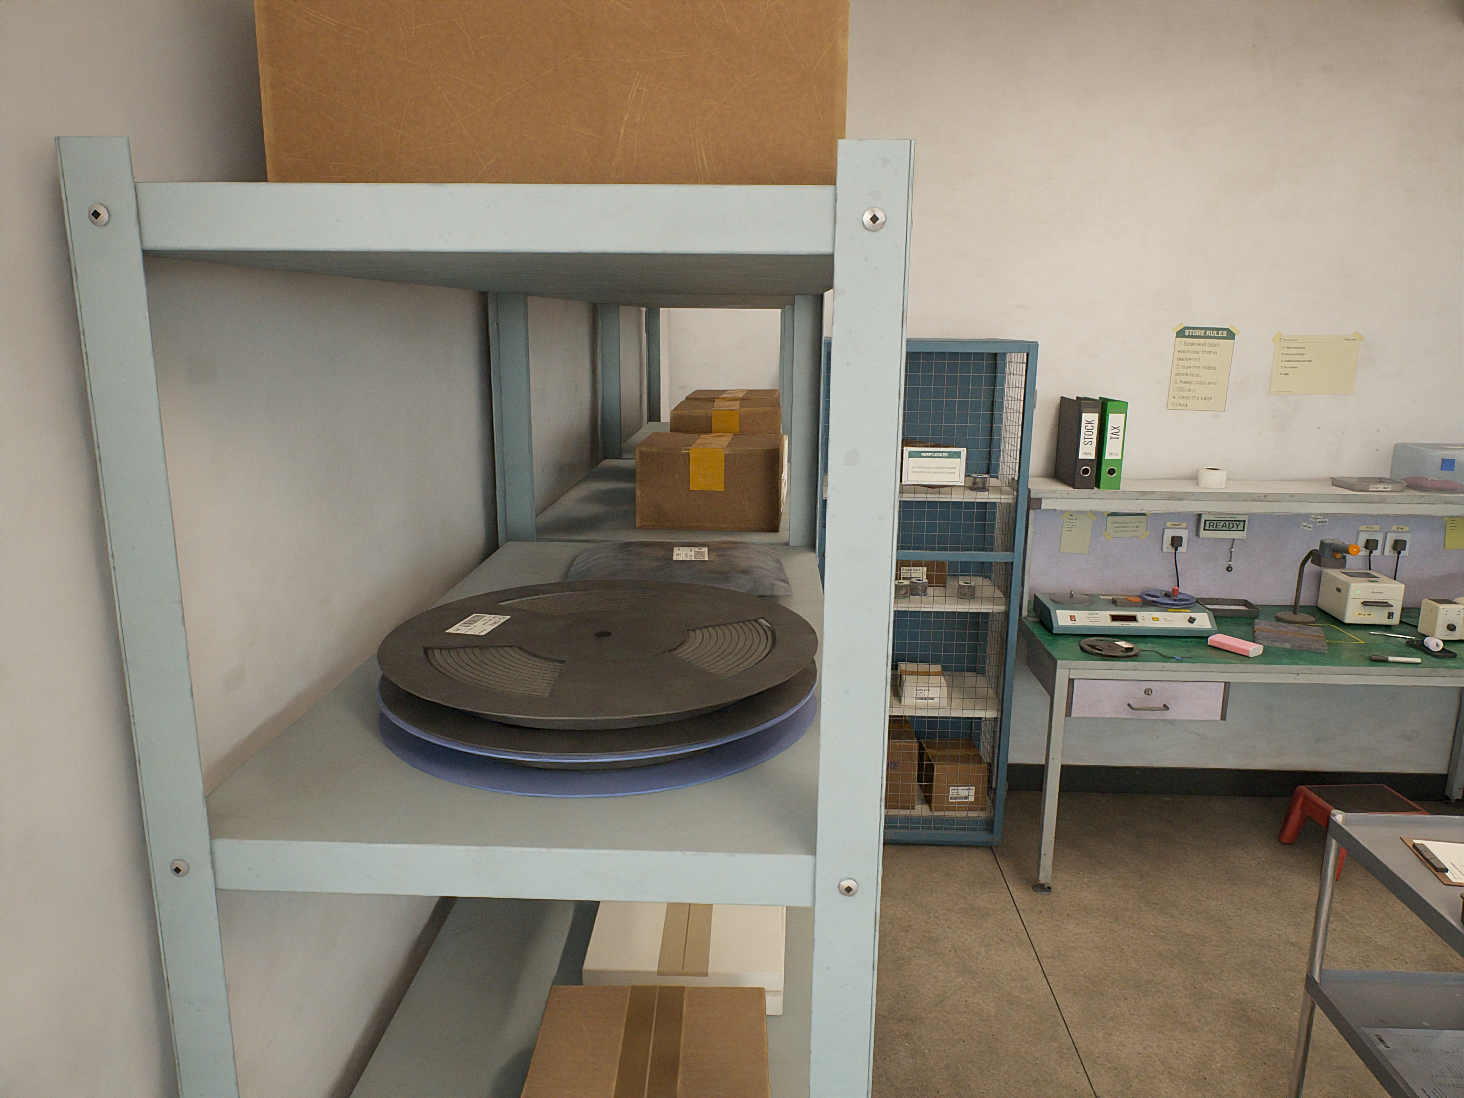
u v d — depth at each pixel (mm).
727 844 555
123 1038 569
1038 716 3879
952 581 3667
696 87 533
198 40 626
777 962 944
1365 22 3308
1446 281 3476
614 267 610
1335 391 3568
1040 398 3614
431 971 988
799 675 745
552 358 1666
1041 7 3335
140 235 485
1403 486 3407
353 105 540
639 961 943
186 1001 575
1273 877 3338
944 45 3371
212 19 641
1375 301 3499
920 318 3569
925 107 3416
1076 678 3075
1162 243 3483
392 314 956
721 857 546
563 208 475
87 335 494
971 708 3461
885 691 519
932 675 3378
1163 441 3631
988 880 3304
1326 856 1971
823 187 469
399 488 982
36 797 497
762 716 667
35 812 497
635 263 564
